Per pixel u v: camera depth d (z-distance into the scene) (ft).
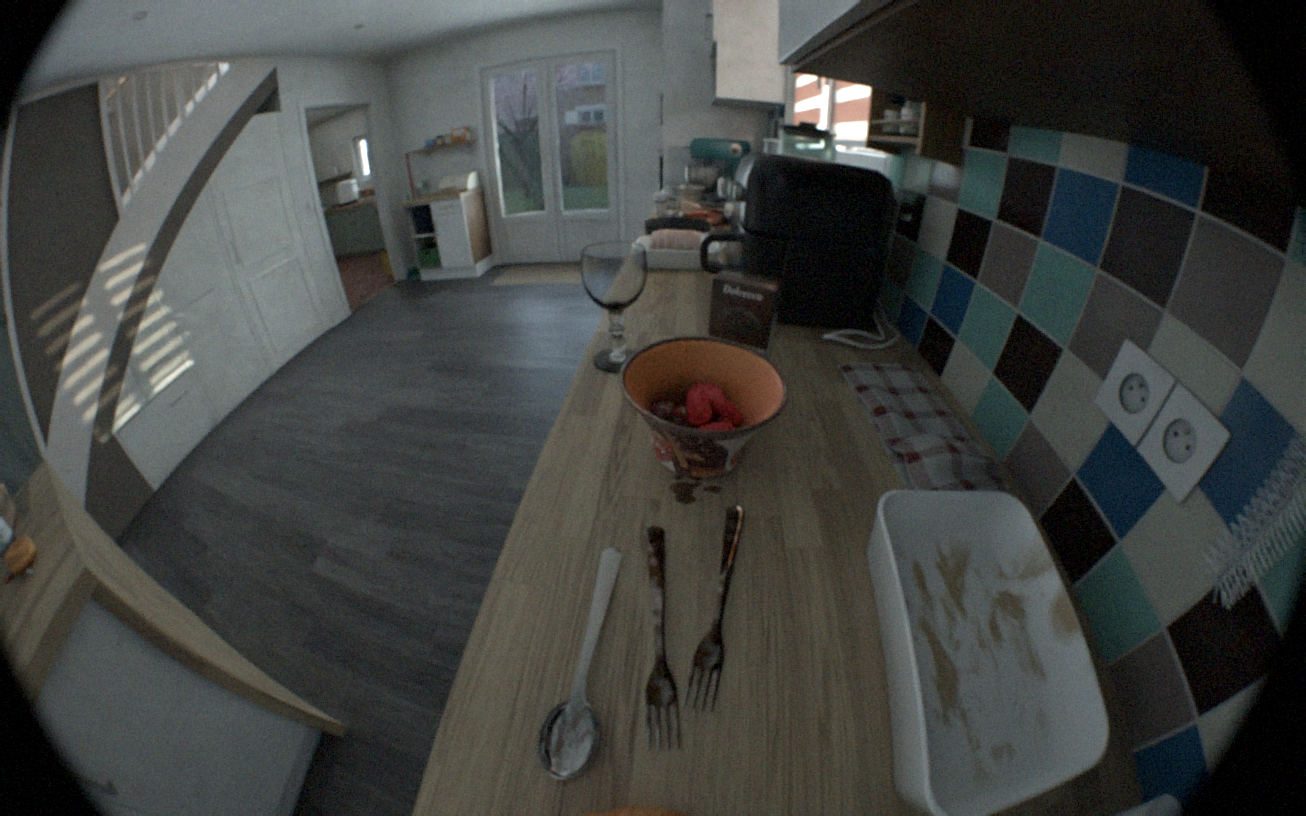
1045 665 0.540
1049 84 0.457
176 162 3.586
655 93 9.655
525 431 5.947
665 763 0.605
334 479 4.902
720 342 1.487
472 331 8.895
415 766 2.068
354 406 6.454
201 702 0.967
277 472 4.880
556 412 6.336
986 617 0.749
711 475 1.305
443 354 8.014
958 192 1.521
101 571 0.666
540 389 6.876
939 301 1.820
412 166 11.346
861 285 2.066
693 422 1.272
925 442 1.265
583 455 1.430
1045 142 0.845
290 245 7.570
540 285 11.317
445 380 7.158
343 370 7.582
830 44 0.835
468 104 10.062
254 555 3.540
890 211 1.820
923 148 1.465
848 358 1.995
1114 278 0.664
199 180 4.341
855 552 1.040
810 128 2.420
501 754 0.602
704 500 1.250
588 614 0.927
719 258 3.257
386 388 6.953
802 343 2.129
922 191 1.869
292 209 7.369
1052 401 0.996
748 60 4.471
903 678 0.604
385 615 3.315
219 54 3.346
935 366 1.872
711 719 0.688
